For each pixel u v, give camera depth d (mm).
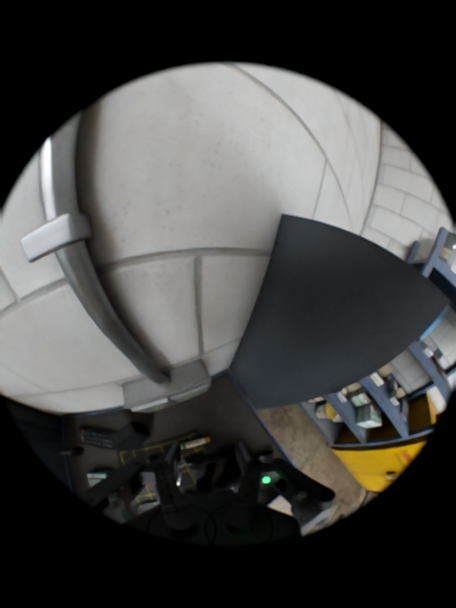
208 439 205
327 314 97
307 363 127
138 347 110
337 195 126
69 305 51
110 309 69
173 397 171
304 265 109
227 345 263
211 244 100
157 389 169
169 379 190
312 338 118
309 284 110
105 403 167
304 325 126
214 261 113
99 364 102
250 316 225
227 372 409
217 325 188
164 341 147
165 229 72
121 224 52
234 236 105
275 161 61
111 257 60
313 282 105
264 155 55
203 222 83
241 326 236
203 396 325
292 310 139
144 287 91
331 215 159
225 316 184
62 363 60
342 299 80
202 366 224
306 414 805
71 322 58
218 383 369
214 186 65
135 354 104
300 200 106
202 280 121
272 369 196
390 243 283
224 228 95
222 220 89
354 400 492
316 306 108
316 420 704
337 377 88
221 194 72
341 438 445
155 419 232
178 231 78
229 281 142
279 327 165
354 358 71
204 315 157
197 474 120
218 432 237
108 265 62
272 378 200
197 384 194
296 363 145
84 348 78
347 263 68
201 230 87
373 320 55
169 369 204
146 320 112
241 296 173
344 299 79
